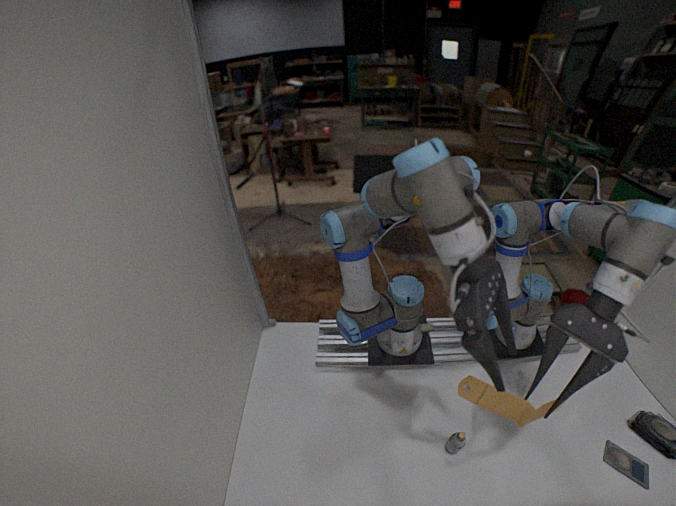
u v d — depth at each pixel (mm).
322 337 896
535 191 3339
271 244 2801
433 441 667
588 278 2220
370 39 6495
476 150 3934
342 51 6734
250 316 858
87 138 272
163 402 419
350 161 4251
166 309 454
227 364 683
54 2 231
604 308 339
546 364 398
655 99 3213
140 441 348
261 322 957
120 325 341
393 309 712
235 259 756
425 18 6042
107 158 307
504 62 6567
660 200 1637
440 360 814
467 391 478
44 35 223
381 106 7259
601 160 4130
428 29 6220
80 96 257
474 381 456
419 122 5521
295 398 781
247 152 4228
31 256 218
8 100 199
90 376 280
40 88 220
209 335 603
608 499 512
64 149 245
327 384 810
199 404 534
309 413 747
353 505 565
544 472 565
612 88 3765
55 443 230
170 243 468
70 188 257
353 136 5202
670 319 627
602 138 4494
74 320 264
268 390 801
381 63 5157
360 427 712
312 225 3003
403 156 309
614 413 641
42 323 227
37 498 215
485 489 559
